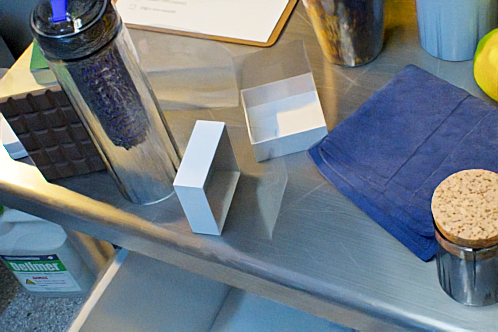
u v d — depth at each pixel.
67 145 0.804
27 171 0.858
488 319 0.649
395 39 0.863
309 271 0.711
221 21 0.934
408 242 0.702
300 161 0.789
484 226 0.586
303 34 0.898
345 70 0.851
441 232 0.608
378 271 0.697
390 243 0.711
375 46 0.837
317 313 0.728
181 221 0.775
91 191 0.822
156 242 0.777
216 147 0.724
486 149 0.733
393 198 0.726
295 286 0.711
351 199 0.741
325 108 0.824
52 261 1.749
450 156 0.736
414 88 0.794
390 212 0.717
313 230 0.736
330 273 0.705
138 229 0.783
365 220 0.731
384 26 0.839
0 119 0.918
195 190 0.705
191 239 0.759
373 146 0.762
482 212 0.593
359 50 0.829
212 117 0.850
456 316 0.657
